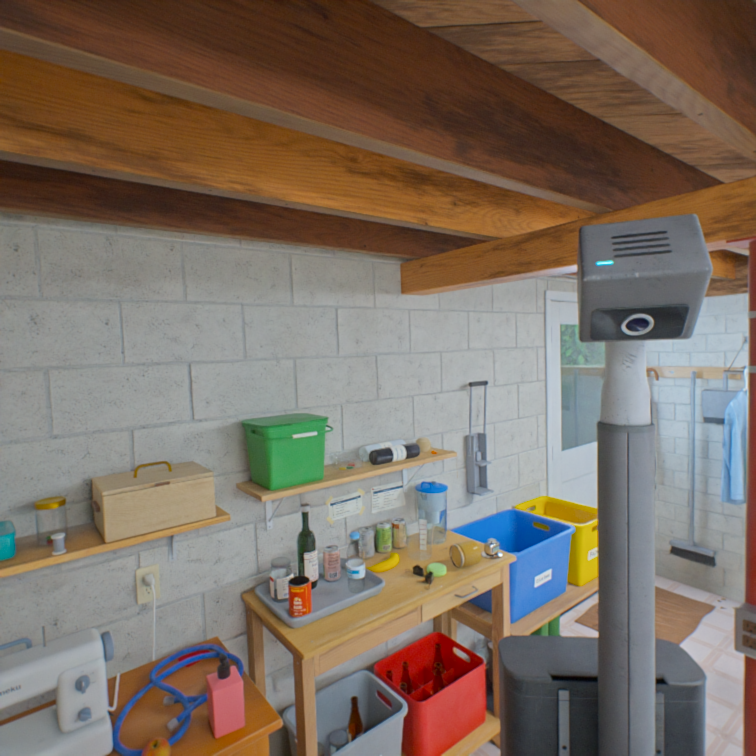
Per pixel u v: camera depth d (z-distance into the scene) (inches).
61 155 36.66
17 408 52.90
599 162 53.53
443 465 93.74
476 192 65.15
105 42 24.28
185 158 42.15
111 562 58.98
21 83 35.07
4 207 47.35
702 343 126.90
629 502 18.35
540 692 21.86
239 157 45.09
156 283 61.26
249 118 45.58
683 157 66.03
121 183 53.47
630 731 18.88
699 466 129.25
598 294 15.56
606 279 15.04
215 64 27.64
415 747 72.07
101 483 53.91
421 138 37.38
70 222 55.46
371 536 78.88
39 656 45.35
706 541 129.01
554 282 114.83
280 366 71.98
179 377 63.26
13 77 34.78
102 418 57.98
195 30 26.92
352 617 62.06
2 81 34.41
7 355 52.25
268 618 62.49
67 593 56.26
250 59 28.89
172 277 62.42
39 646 46.93
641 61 25.95
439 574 71.82
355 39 33.42
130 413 59.82
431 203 60.16
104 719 47.35
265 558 71.31
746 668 49.38
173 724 49.61
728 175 73.82
